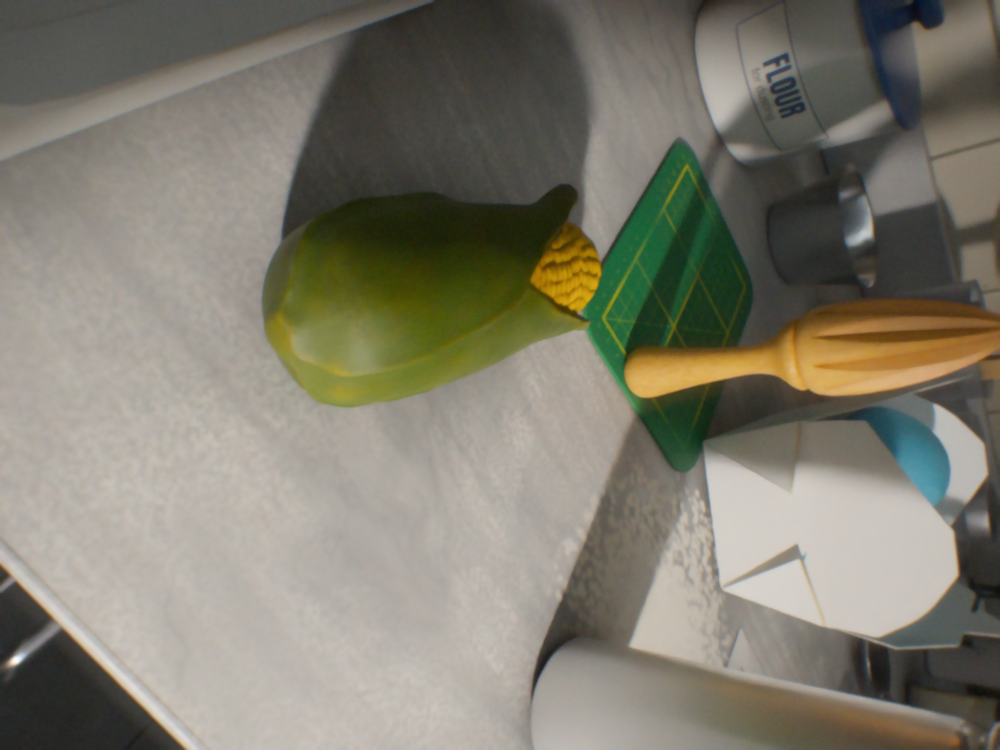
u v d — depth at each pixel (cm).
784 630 45.3
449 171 26.0
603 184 34.0
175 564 17.2
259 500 19.1
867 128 41.3
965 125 56.4
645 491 34.0
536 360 28.7
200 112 18.9
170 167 18.1
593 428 31.3
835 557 32.8
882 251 64.1
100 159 16.8
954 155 58.1
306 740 19.4
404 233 17.1
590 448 30.9
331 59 22.4
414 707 22.3
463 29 27.4
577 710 24.2
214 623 17.8
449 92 26.4
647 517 33.8
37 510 15.1
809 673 47.9
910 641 32.0
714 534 38.4
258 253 19.8
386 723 21.4
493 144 28.1
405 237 17.1
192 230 18.4
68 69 9.9
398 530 22.6
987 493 53.6
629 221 35.1
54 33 9.8
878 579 31.0
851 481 31.7
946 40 53.7
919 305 23.9
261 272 19.8
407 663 22.3
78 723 88.5
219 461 18.4
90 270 16.4
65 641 88.5
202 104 19.0
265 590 18.9
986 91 54.2
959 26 52.7
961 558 59.9
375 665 21.4
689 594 36.2
